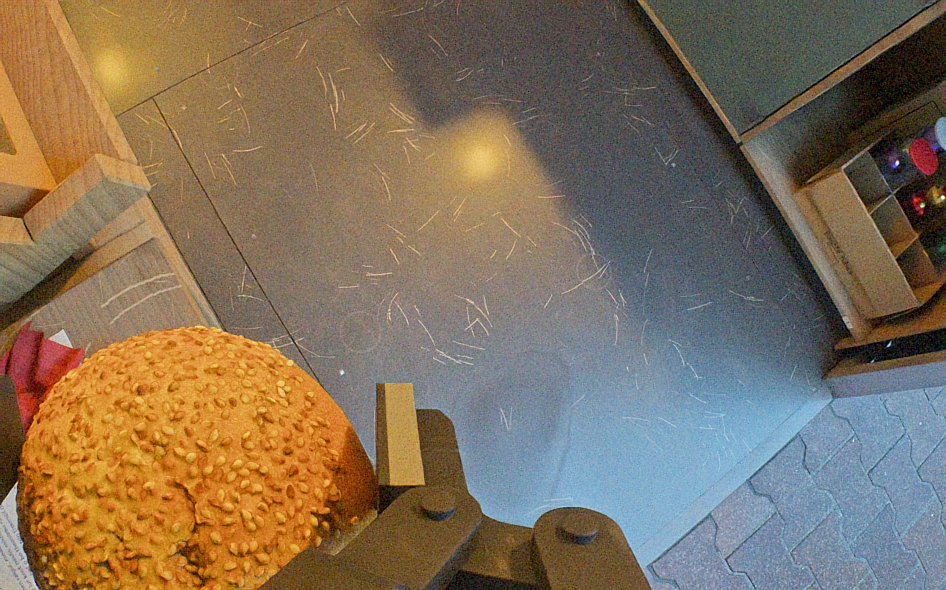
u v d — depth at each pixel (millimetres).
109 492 110
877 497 1506
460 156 1392
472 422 1304
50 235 351
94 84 383
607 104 1497
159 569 108
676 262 1468
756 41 1268
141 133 1246
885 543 1493
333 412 135
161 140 1254
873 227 1299
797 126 1504
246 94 1309
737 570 1386
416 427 118
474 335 1335
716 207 1519
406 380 1289
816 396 1500
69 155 374
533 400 1340
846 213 1341
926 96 1290
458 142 1397
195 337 132
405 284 1320
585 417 1359
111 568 107
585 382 1372
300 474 120
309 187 1308
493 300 1356
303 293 1271
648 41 1558
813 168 1494
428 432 125
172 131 1261
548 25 1499
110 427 114
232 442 117
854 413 1527
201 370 124
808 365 1509
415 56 1408
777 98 1304
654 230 1469
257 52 1329
